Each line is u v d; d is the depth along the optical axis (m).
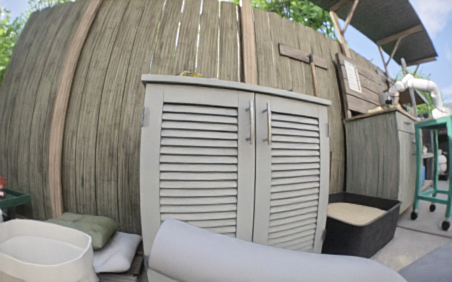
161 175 0.482
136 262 0.571
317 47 1.313
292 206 0.581
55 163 0.694
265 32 1.173
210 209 0.506
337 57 1.250
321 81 1.269
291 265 0.136
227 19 1.102
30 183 0.665
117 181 0.851
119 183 0.843
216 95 0.540
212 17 1.073
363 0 1.108
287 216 0.570
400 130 0.768
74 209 0.749
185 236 0.157
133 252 0.583
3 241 0.139
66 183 0.752
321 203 0.612
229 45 1.082
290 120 0.605
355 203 0.987
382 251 0.532
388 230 0.568
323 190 0.618
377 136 0.914
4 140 0.605
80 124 0.806
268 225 0.545
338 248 0.577
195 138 0.524
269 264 0.137
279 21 1.229
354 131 1.124
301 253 0.155
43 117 0.732
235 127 0.552
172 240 0.151
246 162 0.544
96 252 0.461
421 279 0.087
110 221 0.627
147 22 0.953
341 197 1.113
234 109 0.564
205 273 0.133
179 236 0.156
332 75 1.323
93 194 0.794
